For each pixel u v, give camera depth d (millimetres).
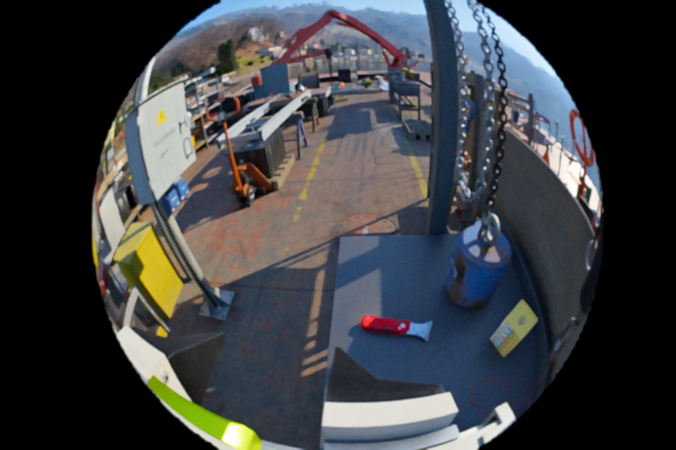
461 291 585
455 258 590
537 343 440
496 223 492
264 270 1892
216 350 105
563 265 449
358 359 533
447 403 52
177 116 880
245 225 2363
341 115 5206
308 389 1151
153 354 53
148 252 1332
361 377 79
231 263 1966
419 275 718
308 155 3530
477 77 897
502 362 444
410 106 4572
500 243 539
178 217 2624
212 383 1101
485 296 562
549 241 547
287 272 1866
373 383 73
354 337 583
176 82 746
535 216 639
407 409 52
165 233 1487
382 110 5400
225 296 1675
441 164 698
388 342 563
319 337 1432
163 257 1529
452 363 487
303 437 873
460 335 545
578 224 371
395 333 574
